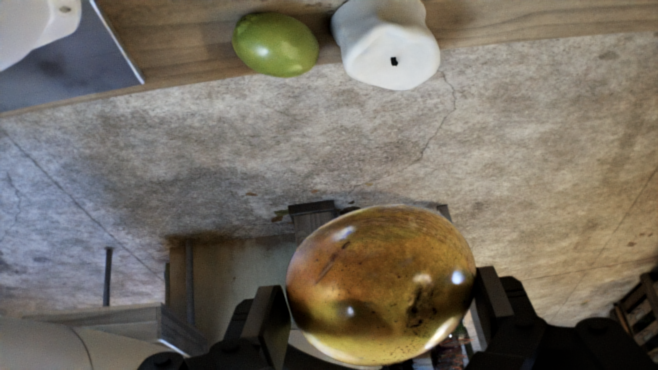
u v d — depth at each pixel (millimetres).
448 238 176
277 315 191
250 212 2269
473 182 2236
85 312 1740
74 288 2812
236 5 457
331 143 1911
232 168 1983
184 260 2428
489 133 1948
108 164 1884
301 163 1999
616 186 2400
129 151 1833
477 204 2404
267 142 1870
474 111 1830
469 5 481
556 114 1884
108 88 511
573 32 519
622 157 2183
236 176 2030
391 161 2044
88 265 2575
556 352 148
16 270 2567
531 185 2307
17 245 2339
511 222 2600
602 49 1608
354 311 172
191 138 1809
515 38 522
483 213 2485
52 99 513
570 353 147
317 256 180
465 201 2369
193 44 491
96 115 1656
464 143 1988
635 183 2396
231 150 1889
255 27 434
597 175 2292
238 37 441
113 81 503
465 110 1821
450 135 1937
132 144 1802
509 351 144
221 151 1888
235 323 185
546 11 492
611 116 1923
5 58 377
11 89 493
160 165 1922
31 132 1685
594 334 144
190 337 1917
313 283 178
